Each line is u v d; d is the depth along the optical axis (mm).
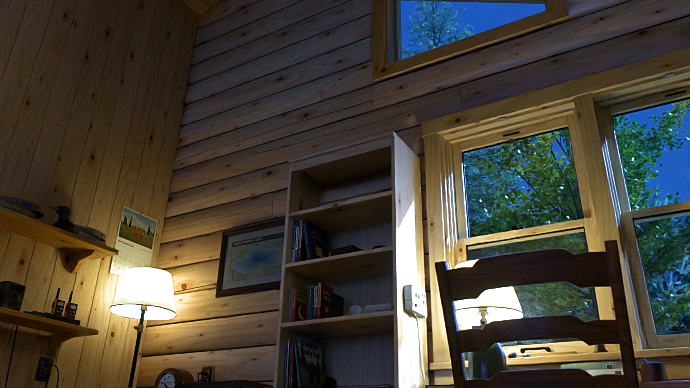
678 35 2466
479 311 2208
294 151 3413
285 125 3534
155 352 3383
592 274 1392
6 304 2627
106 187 3431
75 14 3489
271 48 3916
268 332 2993
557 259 1422
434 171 2816
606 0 2721
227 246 3373
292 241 2801
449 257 2620
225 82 4027
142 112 3803
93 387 3095
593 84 2556
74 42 3441
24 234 2894
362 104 3273
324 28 3713
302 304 2684
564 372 1378
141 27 3953
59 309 2881
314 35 3752
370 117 3205
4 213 2649
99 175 3406
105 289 3283
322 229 2953
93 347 3143
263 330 3012
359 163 2924
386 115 3146
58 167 3179
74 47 3434
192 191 3765
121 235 3446
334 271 2737
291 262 2750
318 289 2607
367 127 3185
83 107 3403
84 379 3059
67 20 3429
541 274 1432
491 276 1487
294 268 2711
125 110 3679
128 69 3772
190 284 3437
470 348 1498
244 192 3505
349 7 3646
